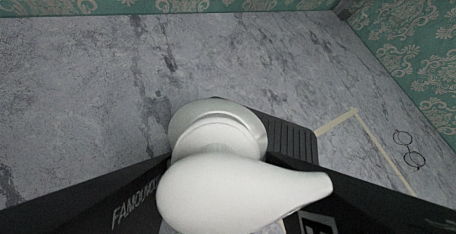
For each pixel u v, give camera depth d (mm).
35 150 183
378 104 444
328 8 577
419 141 435
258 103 312
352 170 319
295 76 380
